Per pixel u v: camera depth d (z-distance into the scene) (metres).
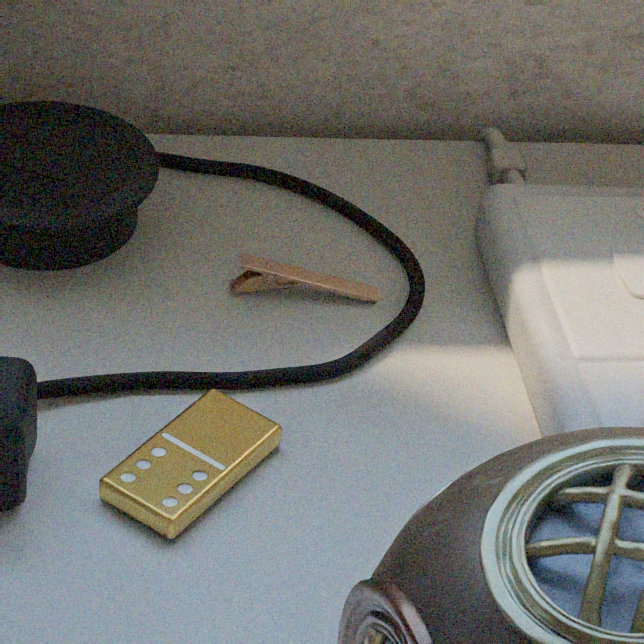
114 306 0.498
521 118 0.628
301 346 0.492
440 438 0.466
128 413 0.461
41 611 0.401
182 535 0.426
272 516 0.435
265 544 0.427
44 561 0.414
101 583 0.410
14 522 0.424
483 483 0.268
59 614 0.401
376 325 0.504
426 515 0.274
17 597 0.404
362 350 0.486
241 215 0.543
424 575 0.259
